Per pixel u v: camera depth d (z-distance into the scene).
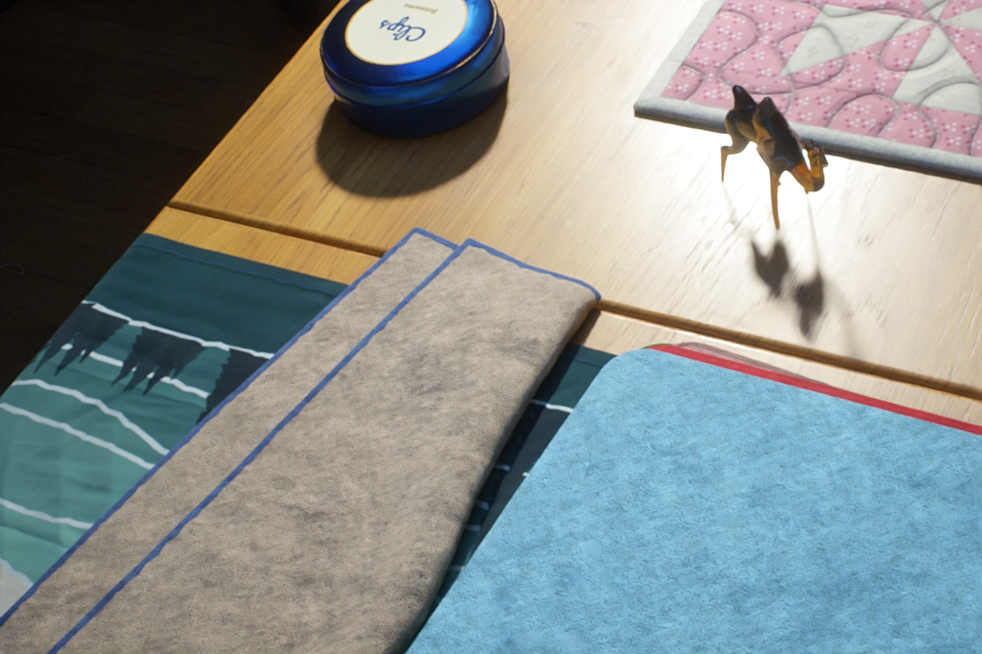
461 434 1.195
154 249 1.363
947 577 1.090
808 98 1.357
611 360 1.229
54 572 1.194
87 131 2.721
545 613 1.115
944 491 1.127
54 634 1.165
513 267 1.297
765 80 1.375
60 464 1.253
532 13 1.467
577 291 1.264
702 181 1.328
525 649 1.101
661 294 1.269
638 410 1.198
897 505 1.125
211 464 1.230
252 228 1.367
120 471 1.241
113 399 1.281
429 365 1.241
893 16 1.397
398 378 1.246
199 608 1.158
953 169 1.295
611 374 1.221
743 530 1.130
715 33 1.414
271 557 1.174
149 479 1.230
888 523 1.118
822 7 1.415
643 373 1.216
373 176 1.380
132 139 2.696
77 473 1.246
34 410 1.285
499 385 1.214
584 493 1.164
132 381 1.289
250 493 1.207
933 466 1.139
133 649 1.147
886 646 1.068
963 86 1.342
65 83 2.801
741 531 1.130
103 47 2.834
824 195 1.303
